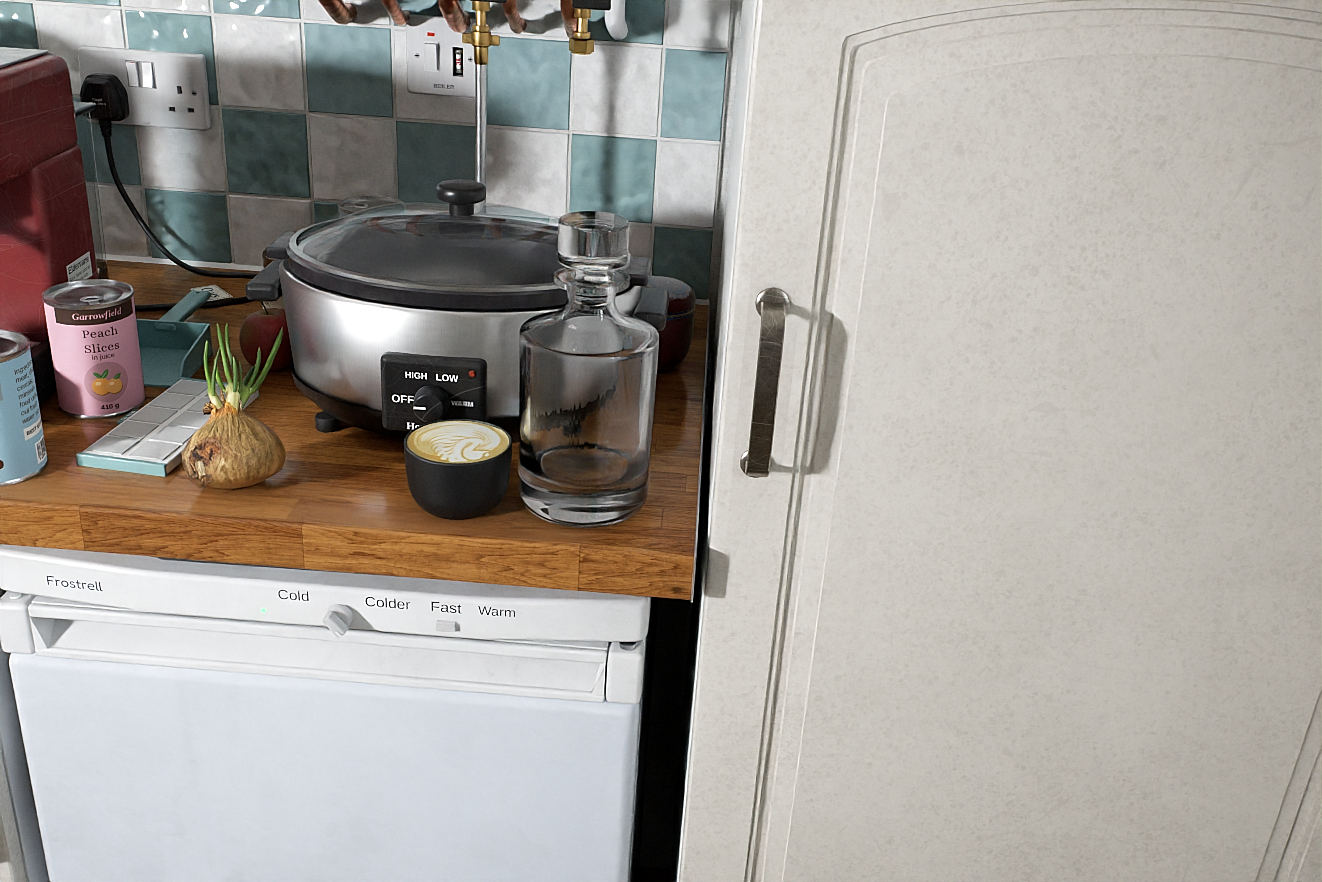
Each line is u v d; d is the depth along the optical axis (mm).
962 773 1079
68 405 1135
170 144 1491
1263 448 940
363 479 1065
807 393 943
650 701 1687
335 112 1464
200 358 1263
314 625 1047
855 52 843
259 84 1456
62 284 1141
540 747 1094
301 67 1445
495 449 1002
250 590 1035
